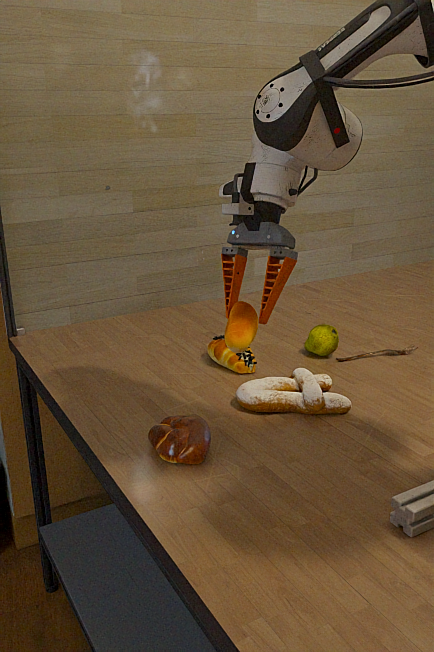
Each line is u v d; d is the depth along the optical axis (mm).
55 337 1552
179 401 1201
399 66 1947
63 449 1892
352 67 795
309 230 1952
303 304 1782
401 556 780
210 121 1682
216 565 769
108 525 1719
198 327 1608
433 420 1115
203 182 1723
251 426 1103
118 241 1647
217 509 876
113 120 1552
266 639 662
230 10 1623
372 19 781
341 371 1326
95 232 1609
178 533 828
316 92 812
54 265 1580
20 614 1725
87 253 1614
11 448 1811
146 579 1520
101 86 1514
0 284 1528
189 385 1270
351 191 1992
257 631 672
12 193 1481
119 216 1629
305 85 818
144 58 1547
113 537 1671
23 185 1489
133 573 1540
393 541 807
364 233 2070
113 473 967
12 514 1927
